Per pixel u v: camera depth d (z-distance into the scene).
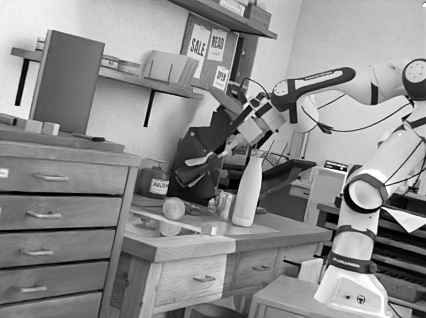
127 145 2.667
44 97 1.724
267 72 6.523
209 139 2.824
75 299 1.715
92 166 1.661
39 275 1.581
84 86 1.784
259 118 2.334
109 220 1.765
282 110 2.216
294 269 2.744
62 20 2.219
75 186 1.624
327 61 6.684
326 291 2.049
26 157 1.458
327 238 2.927
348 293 2.022
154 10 2.619
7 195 1.450
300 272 2.622
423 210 6.215
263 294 1.998
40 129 1.548
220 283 2.220
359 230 2.029
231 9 2.754
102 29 2.394
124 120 2.616
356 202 1.997
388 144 2.029
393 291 5.774
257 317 1.959
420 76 2.002
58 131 1.755
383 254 4.412
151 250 1.822
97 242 1.742
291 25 6.738
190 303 2.080
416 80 2.007
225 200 2.533
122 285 1.886
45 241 1.575
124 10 2.471
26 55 2.035
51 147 1.517
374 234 2.048
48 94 1.729
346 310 2.001
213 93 2.893
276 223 2.794
